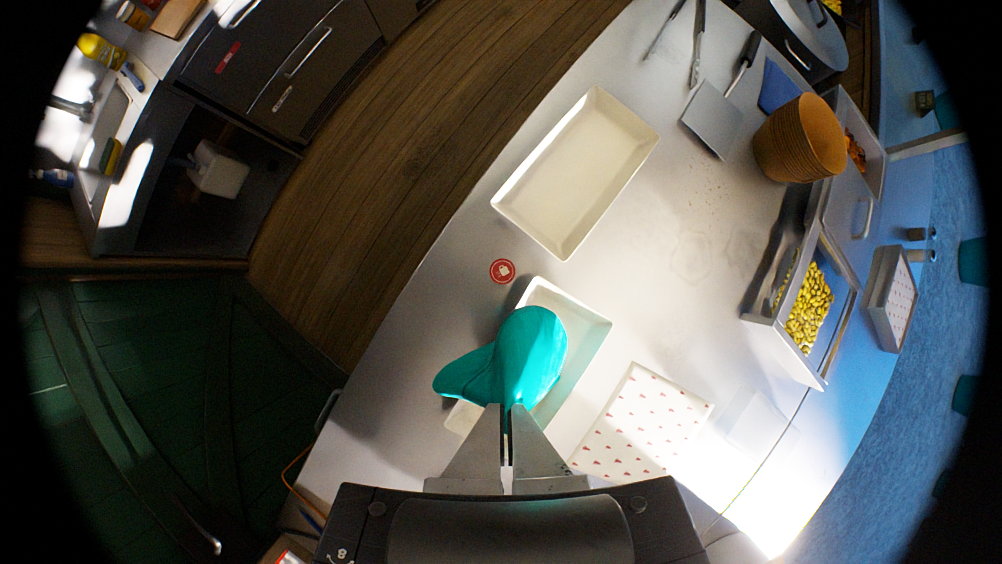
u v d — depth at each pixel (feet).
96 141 1.436
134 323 1.721
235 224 4.094
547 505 0.247
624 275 1.289
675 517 0.252
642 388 1.301
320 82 3.298
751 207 1.272
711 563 1.180
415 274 1.296
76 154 1.343
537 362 0.614
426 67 4.148
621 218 1.282
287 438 2.428
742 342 1.292
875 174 1.052
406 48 4.138
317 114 3.759
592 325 1.283
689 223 1.279
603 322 1.232
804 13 1.152
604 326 1.230
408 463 1.321
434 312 1.299
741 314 1.288
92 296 1.365
